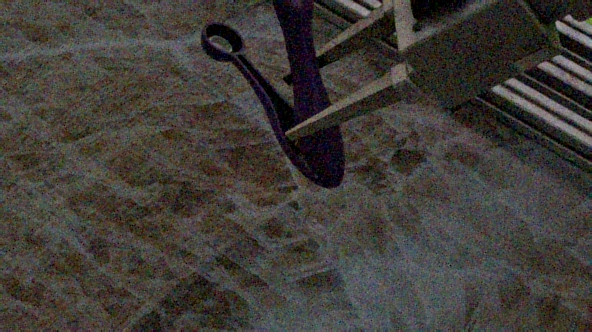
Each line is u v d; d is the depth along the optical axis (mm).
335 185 968
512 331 1245
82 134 1374
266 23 1485
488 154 1378
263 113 1402
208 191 1334
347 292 1265
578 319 1256
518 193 1348
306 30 955
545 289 1276
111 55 1445
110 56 1444
